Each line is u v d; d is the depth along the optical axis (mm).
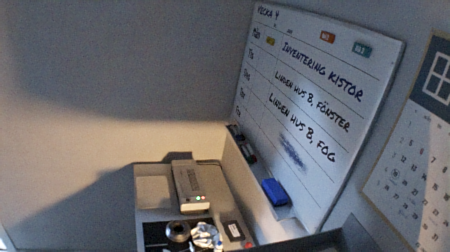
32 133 1141
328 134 699
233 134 1226
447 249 357
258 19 1098
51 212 1414
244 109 1241
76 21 969
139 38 1098
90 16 980
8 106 1031
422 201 424
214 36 1198
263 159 1058
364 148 589
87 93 1145
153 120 1326
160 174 1363
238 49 1268
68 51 1020
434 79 405
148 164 1414
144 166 1392
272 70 992
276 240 964
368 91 564
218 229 1118
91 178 1384
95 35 1028
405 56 474
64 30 969
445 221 371
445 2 368
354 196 613
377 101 535
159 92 1259
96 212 1518
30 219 1390
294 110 856
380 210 522
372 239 541
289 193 875
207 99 1359
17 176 1221
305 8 800
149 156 1429
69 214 1463
